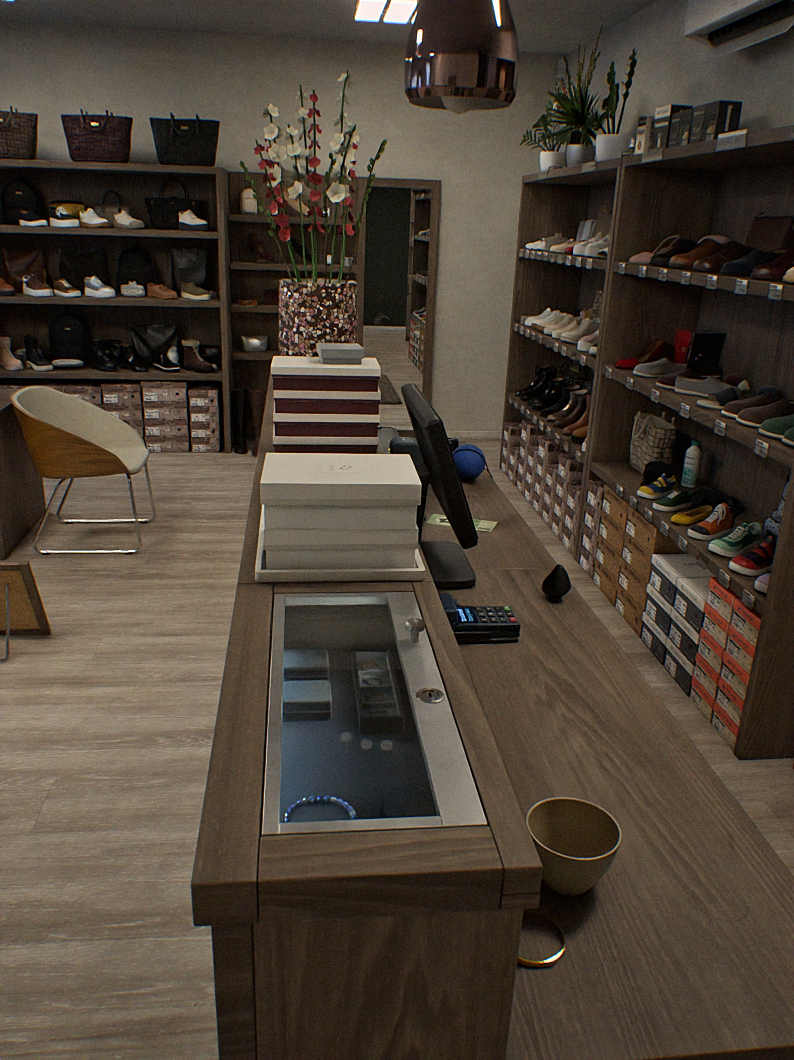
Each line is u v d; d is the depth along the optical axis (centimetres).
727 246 305.0
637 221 369.0
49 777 249.3
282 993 64.9
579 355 421.3
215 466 566.5
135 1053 167.7
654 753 115.4
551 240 483.7
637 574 351.1
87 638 331.8
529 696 128.4
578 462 438.4
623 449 405.5
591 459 405.5
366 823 66.8
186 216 555.3
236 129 572.6
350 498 108.1
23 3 486.5
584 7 453.0
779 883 92.7
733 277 276.3
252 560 117.0
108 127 521.9
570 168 431.5
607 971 80.9
